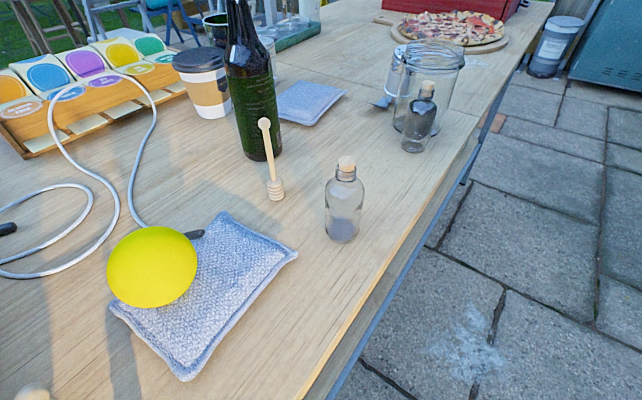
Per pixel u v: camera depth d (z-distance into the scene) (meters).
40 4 5.044
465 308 1.168
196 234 0.297
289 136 0.481
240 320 0.267
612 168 1.765
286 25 0.877
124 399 0.225
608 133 2.033
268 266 0.286
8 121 0.417
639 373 0.998
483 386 0.978
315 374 0.242
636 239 1.393
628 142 1.952
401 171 0.413
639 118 2.165
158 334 0.242
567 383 0.980
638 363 1.019
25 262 0.315
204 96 0.487
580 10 2.541
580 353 1.045
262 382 0.231
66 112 0.465
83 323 0.267
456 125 0.496
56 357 0.247
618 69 2.261
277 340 0.254
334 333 0.257
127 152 0.456
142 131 0.499
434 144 0.458
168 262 0.223
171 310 0.250
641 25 2.070
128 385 0.232
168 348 0.239
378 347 1.071
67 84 0.472
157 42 0.571
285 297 0.282
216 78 0.475
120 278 0.213
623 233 1.419
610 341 1.071
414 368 1.020
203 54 0.473
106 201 0.380
